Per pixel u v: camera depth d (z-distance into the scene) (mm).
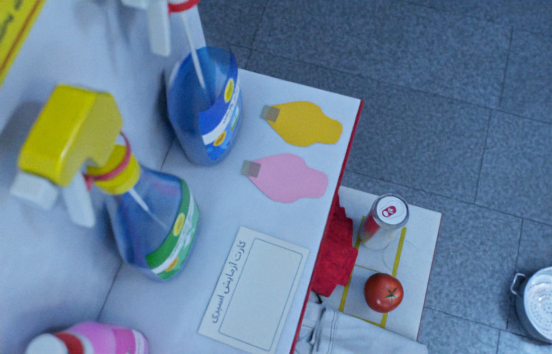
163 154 586
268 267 546
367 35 2131
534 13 2161
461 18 2154
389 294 820
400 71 2069
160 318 530
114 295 539
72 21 344
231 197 575
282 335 523
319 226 562
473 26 2140
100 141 306
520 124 1980
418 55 2094
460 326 1721
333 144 597
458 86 2041
